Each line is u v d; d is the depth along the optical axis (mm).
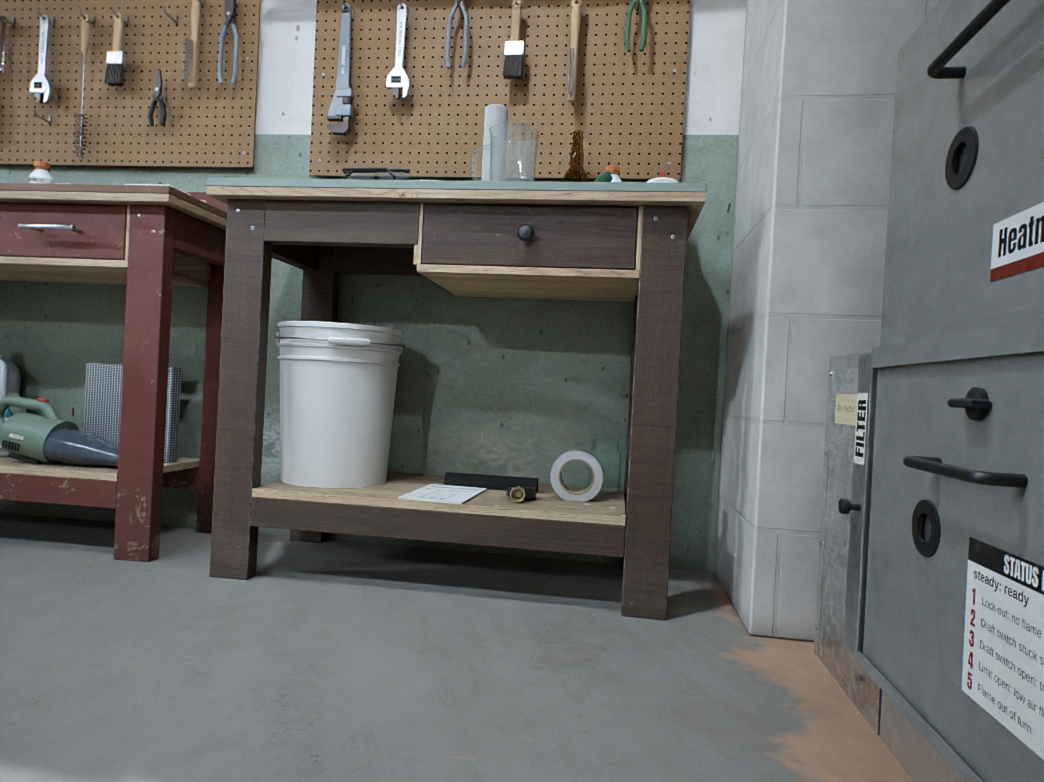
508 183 1335
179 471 1862
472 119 1771
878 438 892
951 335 695
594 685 1017
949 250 728
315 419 1490
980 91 684
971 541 652
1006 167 629
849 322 1238
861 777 808
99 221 1559
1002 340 603
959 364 693
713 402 1709
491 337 1787
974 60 700
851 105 1238
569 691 992
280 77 1867
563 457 1497
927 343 747
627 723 906
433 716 897
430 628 1217
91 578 1410
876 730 918
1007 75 637
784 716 951
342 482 1508
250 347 1442
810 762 834
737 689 1030
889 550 840
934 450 736
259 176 1876
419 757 798
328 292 1794
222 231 1757
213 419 1848
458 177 1780
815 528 1247
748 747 861
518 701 952
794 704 991
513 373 1779
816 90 1246
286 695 936
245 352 1444
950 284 722
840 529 1097
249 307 1442
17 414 1649
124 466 1551
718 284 1707
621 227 1335
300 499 1427
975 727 632
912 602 771
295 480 1512
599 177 1334
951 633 682
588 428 1752
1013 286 607
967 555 659
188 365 1906
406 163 1796
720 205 1706
